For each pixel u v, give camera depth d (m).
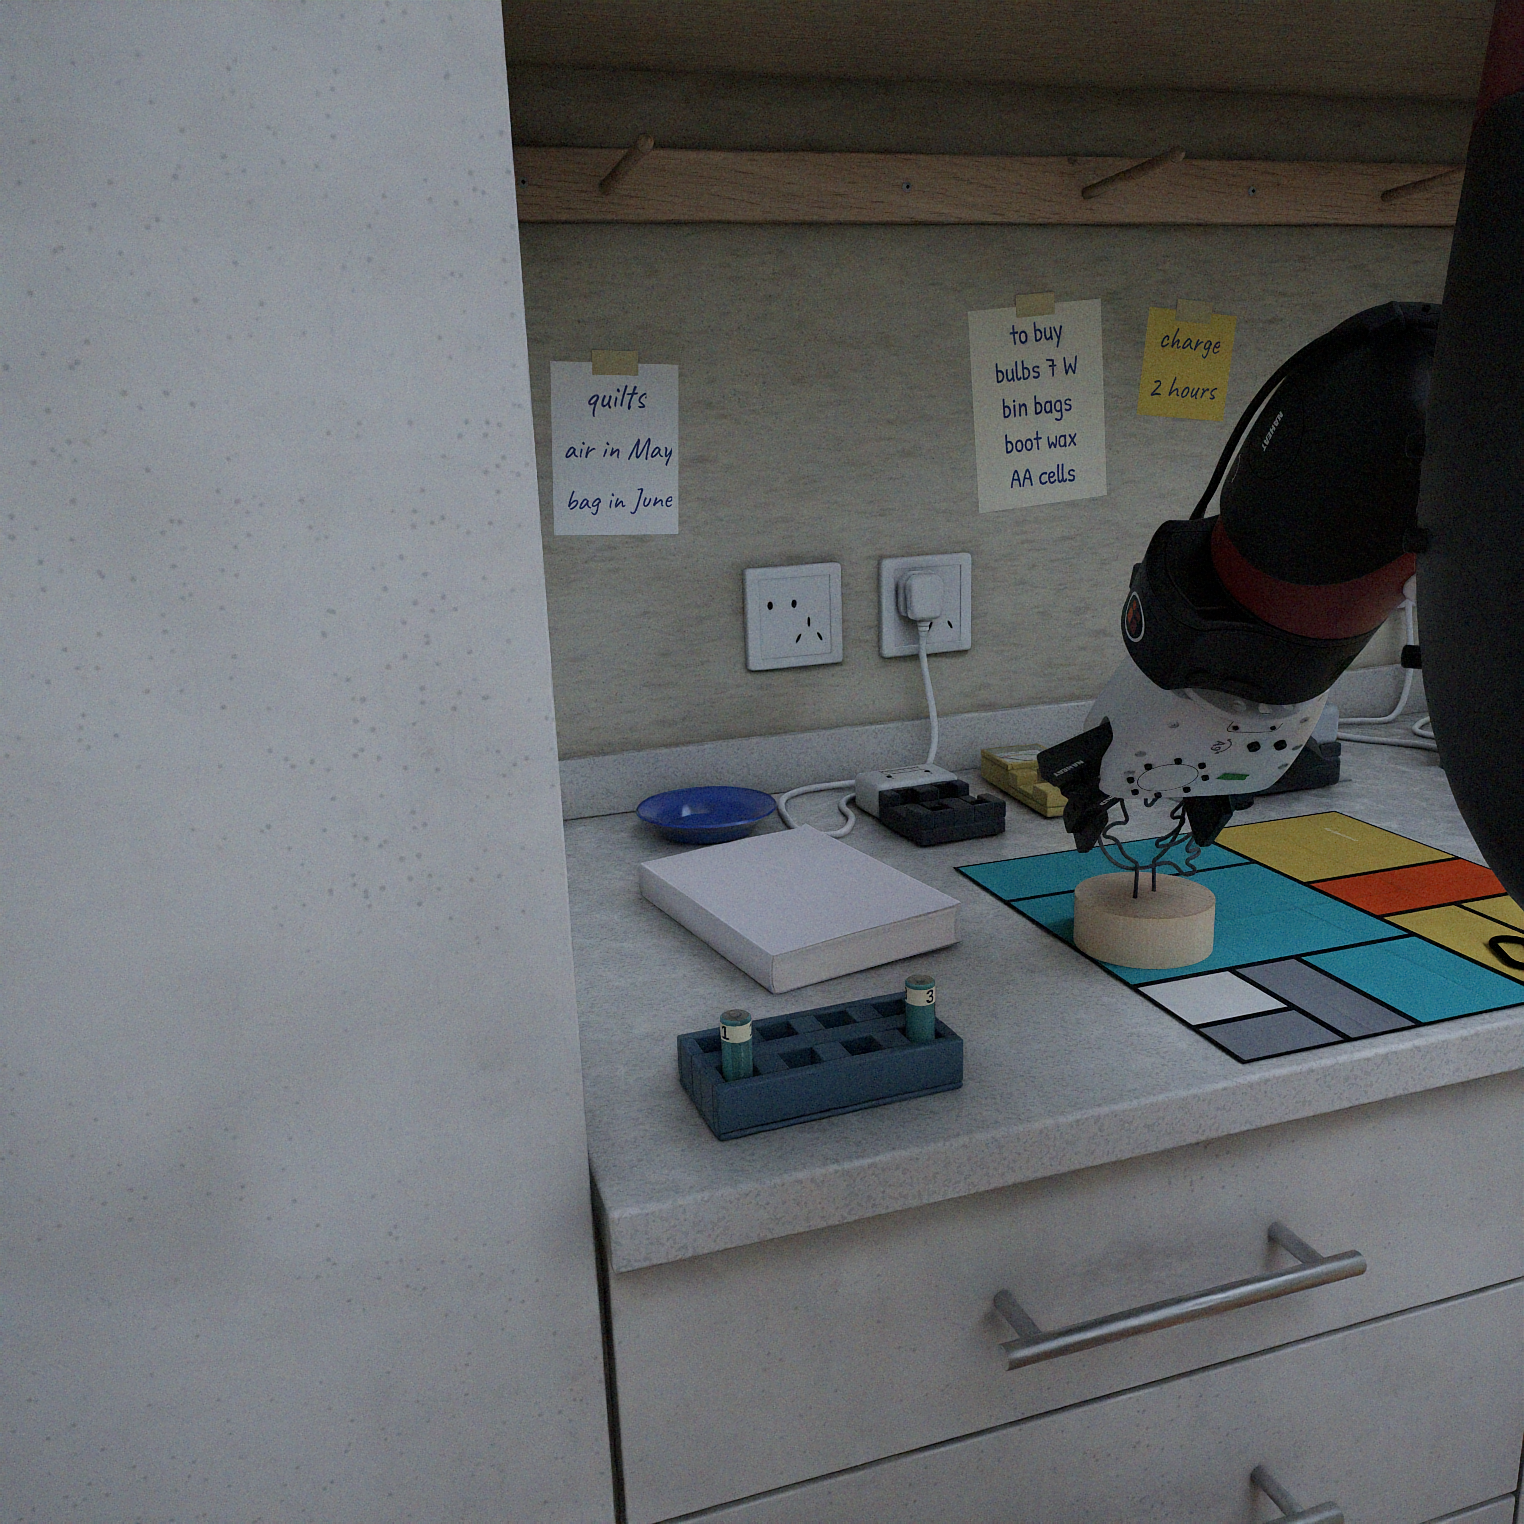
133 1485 0.548
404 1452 0.583
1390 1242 0.743
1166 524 0.606
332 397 0.477
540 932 0.548
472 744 0.521
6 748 0.471
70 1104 0.506
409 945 0.532
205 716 0.489
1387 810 1.049
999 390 1.144
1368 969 0.763
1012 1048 0.689
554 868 0.543
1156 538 0.603
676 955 0.822
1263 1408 0.742
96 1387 0.534
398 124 0.464
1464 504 0.189
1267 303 1.206
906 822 1.019
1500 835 0.190
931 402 1.129
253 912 0.510
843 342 1.094
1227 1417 0.734
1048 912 0.864
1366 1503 0.786
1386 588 0.540
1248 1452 0.746
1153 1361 0.708
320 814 0.510
